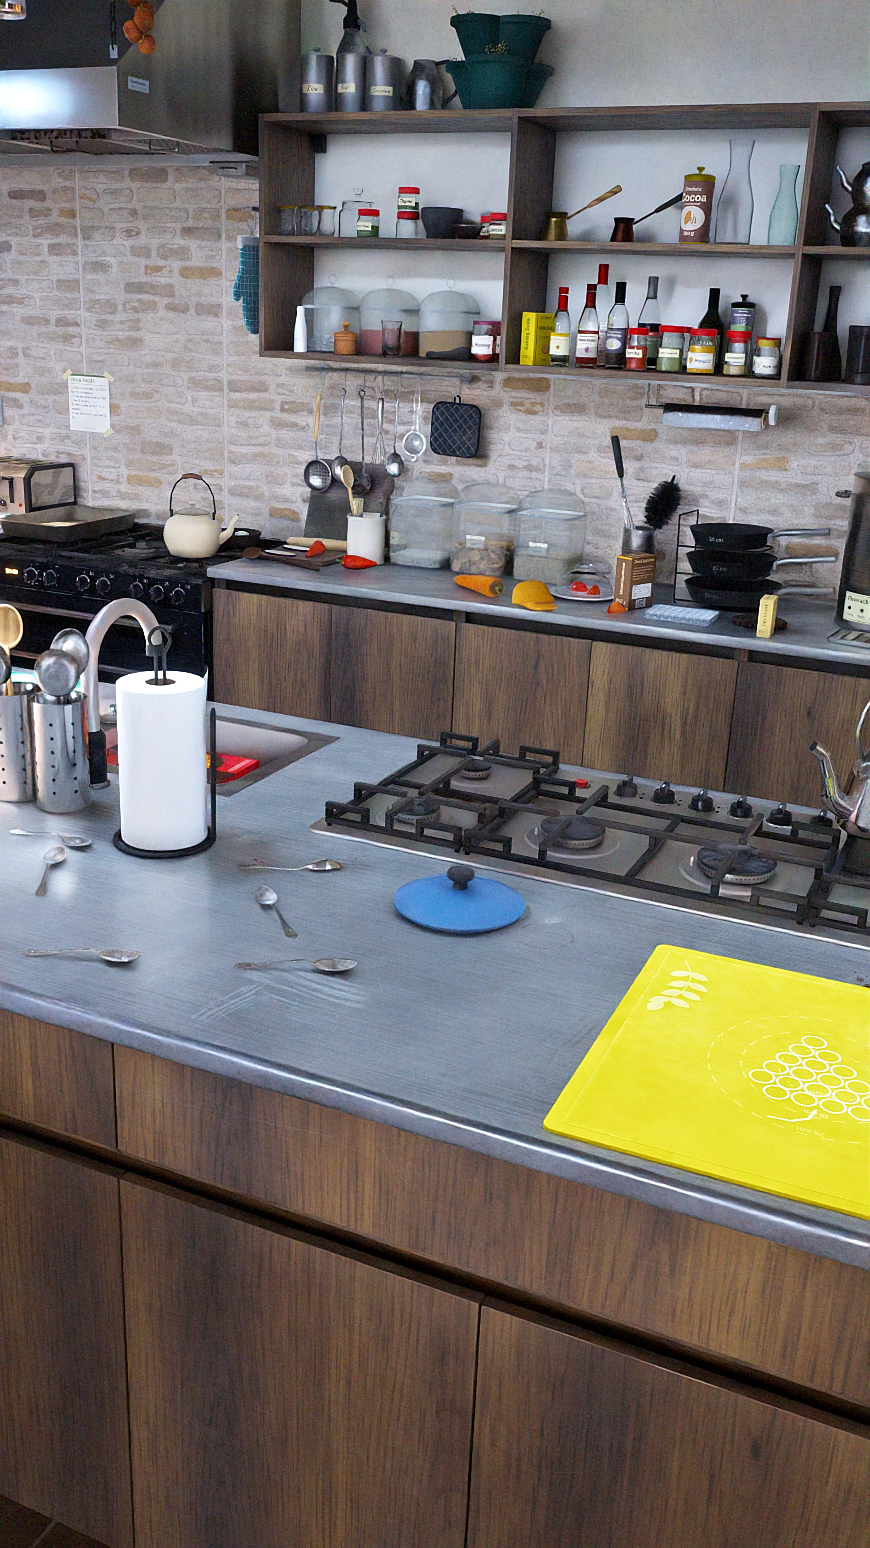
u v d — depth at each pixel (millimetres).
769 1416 1304
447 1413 1480
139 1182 1589
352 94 3964
